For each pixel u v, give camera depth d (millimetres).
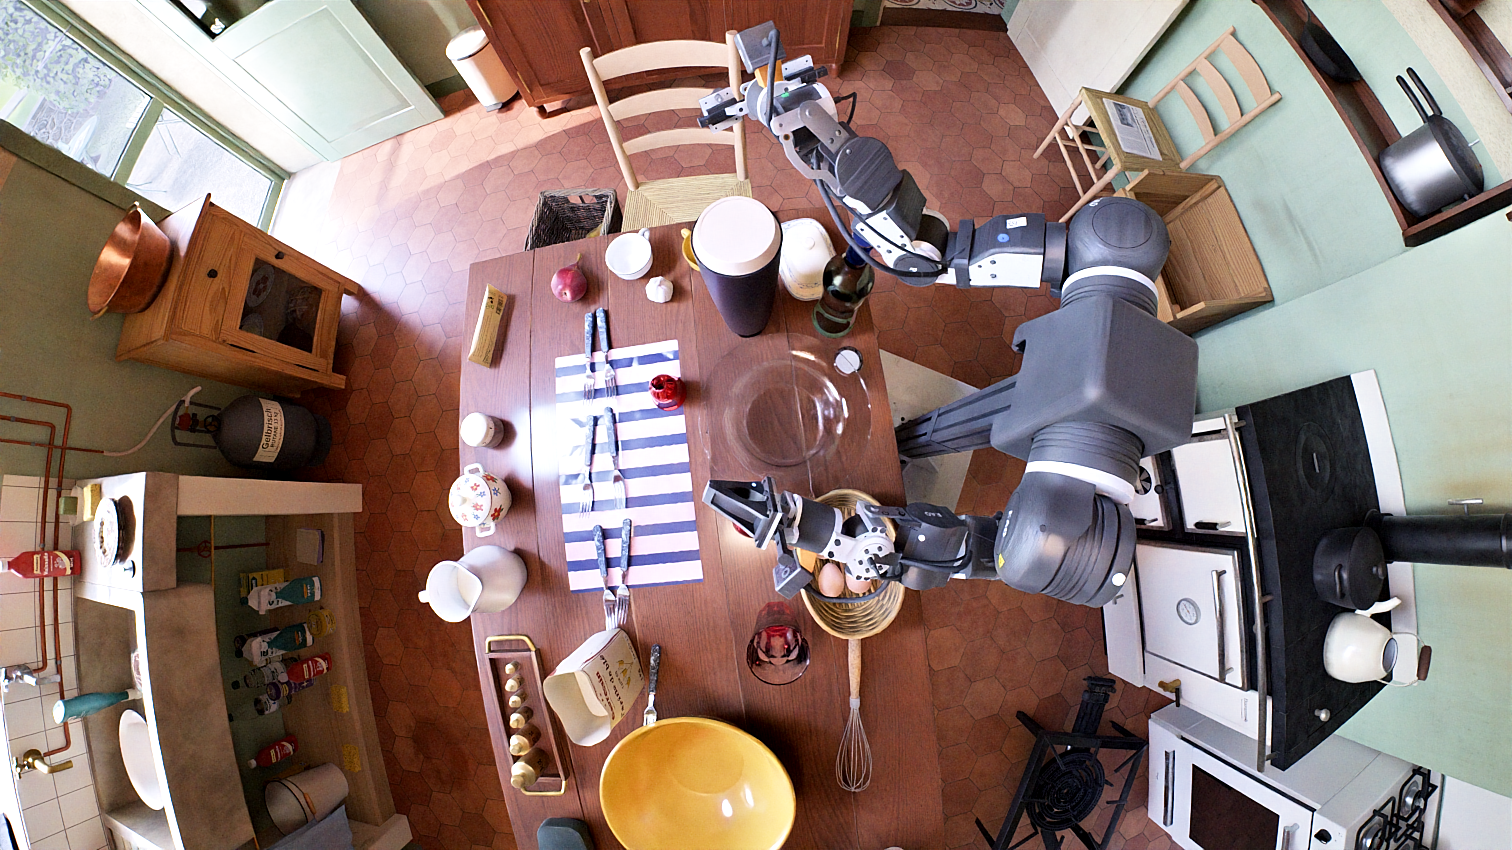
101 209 670
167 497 662
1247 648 715
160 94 989
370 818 1033
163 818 455
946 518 482
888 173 411
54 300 545
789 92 387
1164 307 1232
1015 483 1476
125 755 466
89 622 526
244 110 1340
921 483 1008
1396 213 559
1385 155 563
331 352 1480
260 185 1839
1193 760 954
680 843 520
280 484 1068
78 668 459
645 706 647
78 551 537
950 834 1171
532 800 594
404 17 1433
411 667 1290
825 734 638
